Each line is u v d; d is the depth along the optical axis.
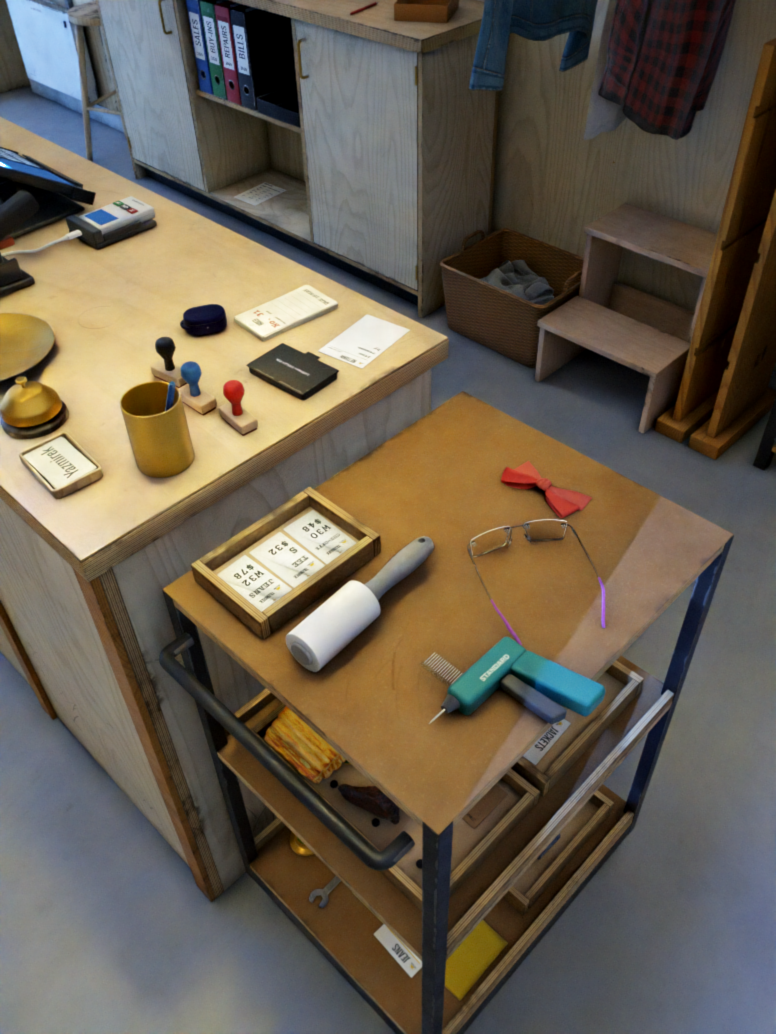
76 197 1.589
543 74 2.720
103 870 1.710
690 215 2.611
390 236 3.015
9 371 1.270
